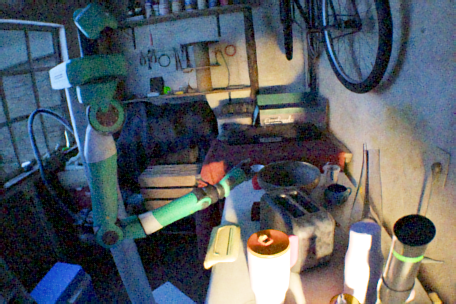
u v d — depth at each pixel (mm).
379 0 770
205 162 1616
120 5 2682
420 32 716
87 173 947
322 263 739
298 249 699
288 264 567
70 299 1282
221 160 1614
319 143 1741
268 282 557
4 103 1503
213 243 931
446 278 609
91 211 1788
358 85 1106
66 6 2013
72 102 860
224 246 902
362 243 543
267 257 534
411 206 867
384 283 427
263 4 2559
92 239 1803
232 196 1268
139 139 2266
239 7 2390
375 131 1186
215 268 815
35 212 1639
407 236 383
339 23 1083
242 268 796
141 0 2649
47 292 1234
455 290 554
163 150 2276
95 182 780
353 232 564
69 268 1450
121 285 1830
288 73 2762
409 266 381
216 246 910
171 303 1328
